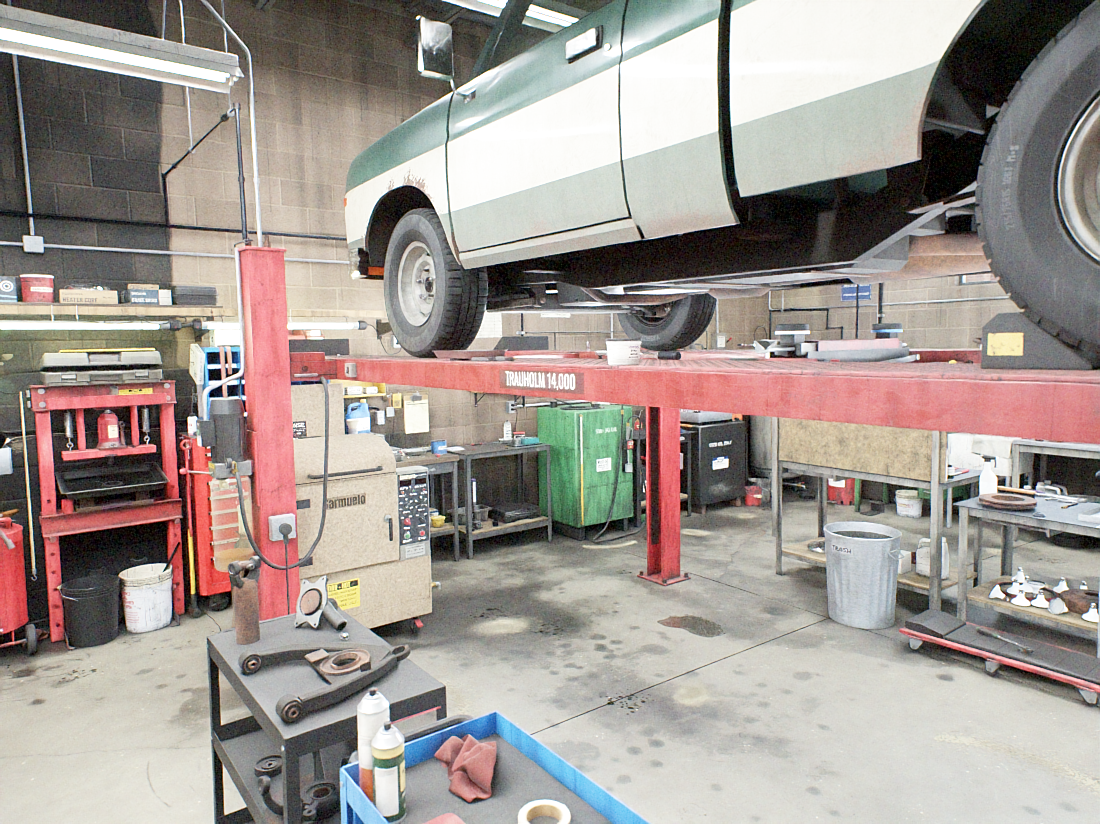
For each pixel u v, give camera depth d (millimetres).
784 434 5699
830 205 2404
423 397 6547
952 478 4893
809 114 1840
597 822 1581
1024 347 1574
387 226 4018
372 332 6296
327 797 2239
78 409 4835
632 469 7465
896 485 8198
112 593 4790
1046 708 3770
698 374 2005
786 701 3841
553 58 2634
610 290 3820
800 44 1836
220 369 5325
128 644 4753
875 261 2432
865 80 1718
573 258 3381
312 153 5921
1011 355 1594
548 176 2681
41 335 4969
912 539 6815
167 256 5367
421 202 3953
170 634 4894
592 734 3546
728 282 2919
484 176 3012
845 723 3625
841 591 4830
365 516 4465
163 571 5095
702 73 2082
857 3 1716
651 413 5745
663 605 5219
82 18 5010
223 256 5562
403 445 6525
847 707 3777
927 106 1702
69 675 4337
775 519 5794
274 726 2023
